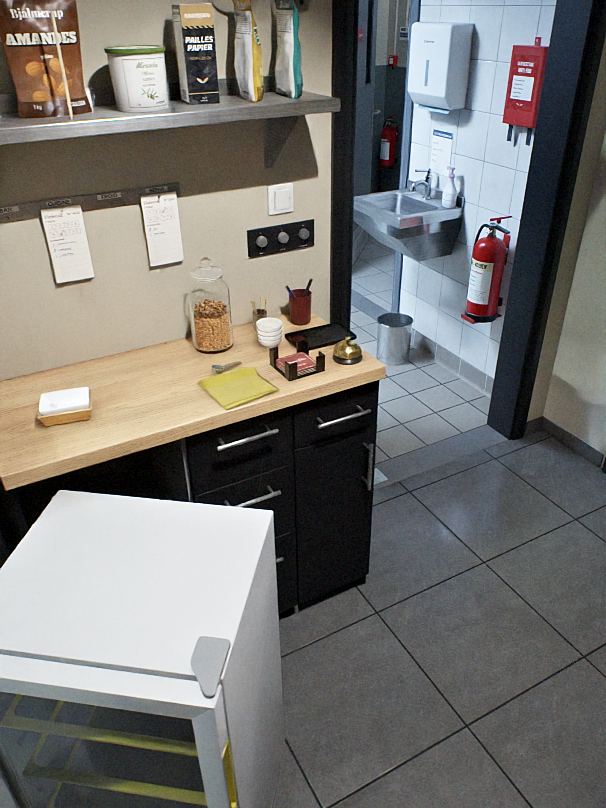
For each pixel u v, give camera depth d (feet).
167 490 6.494
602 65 7.348
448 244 10.723
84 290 5.719
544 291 8.630
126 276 5.842
